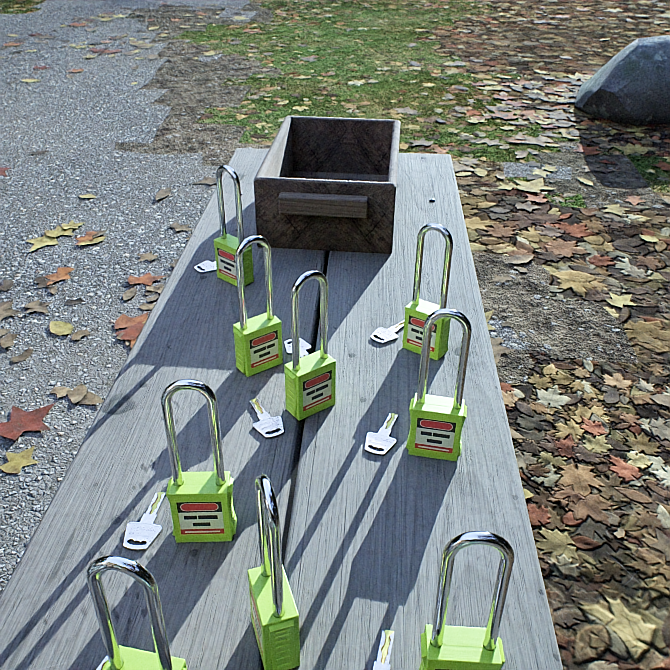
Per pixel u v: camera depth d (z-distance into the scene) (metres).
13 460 1.184
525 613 0.440
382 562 0.469
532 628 0.431
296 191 0.804
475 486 0.527
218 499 0.460
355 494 0.519
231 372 0.641
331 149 1.010
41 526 0.492
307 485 0.526
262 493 0.348
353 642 0.422
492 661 0.364
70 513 0.502
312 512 0.504
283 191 0.805
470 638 0.375
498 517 0.503
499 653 0.368
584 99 2.808
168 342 0.679
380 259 0.825
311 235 0.832
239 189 0.714
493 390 0.623
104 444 0.561
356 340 0.685
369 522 0.497
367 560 0.471
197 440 0.565
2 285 1.658
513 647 0.421
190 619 0.434
